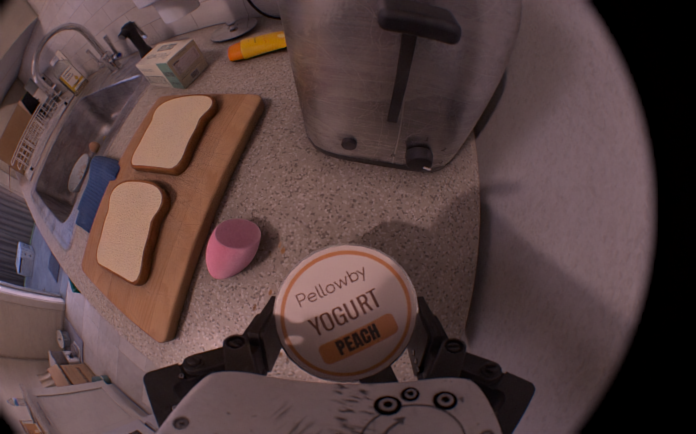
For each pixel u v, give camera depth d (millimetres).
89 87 517
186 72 296
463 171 191
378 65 103
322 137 189
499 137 168
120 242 199
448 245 173
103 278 204
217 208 223
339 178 213
